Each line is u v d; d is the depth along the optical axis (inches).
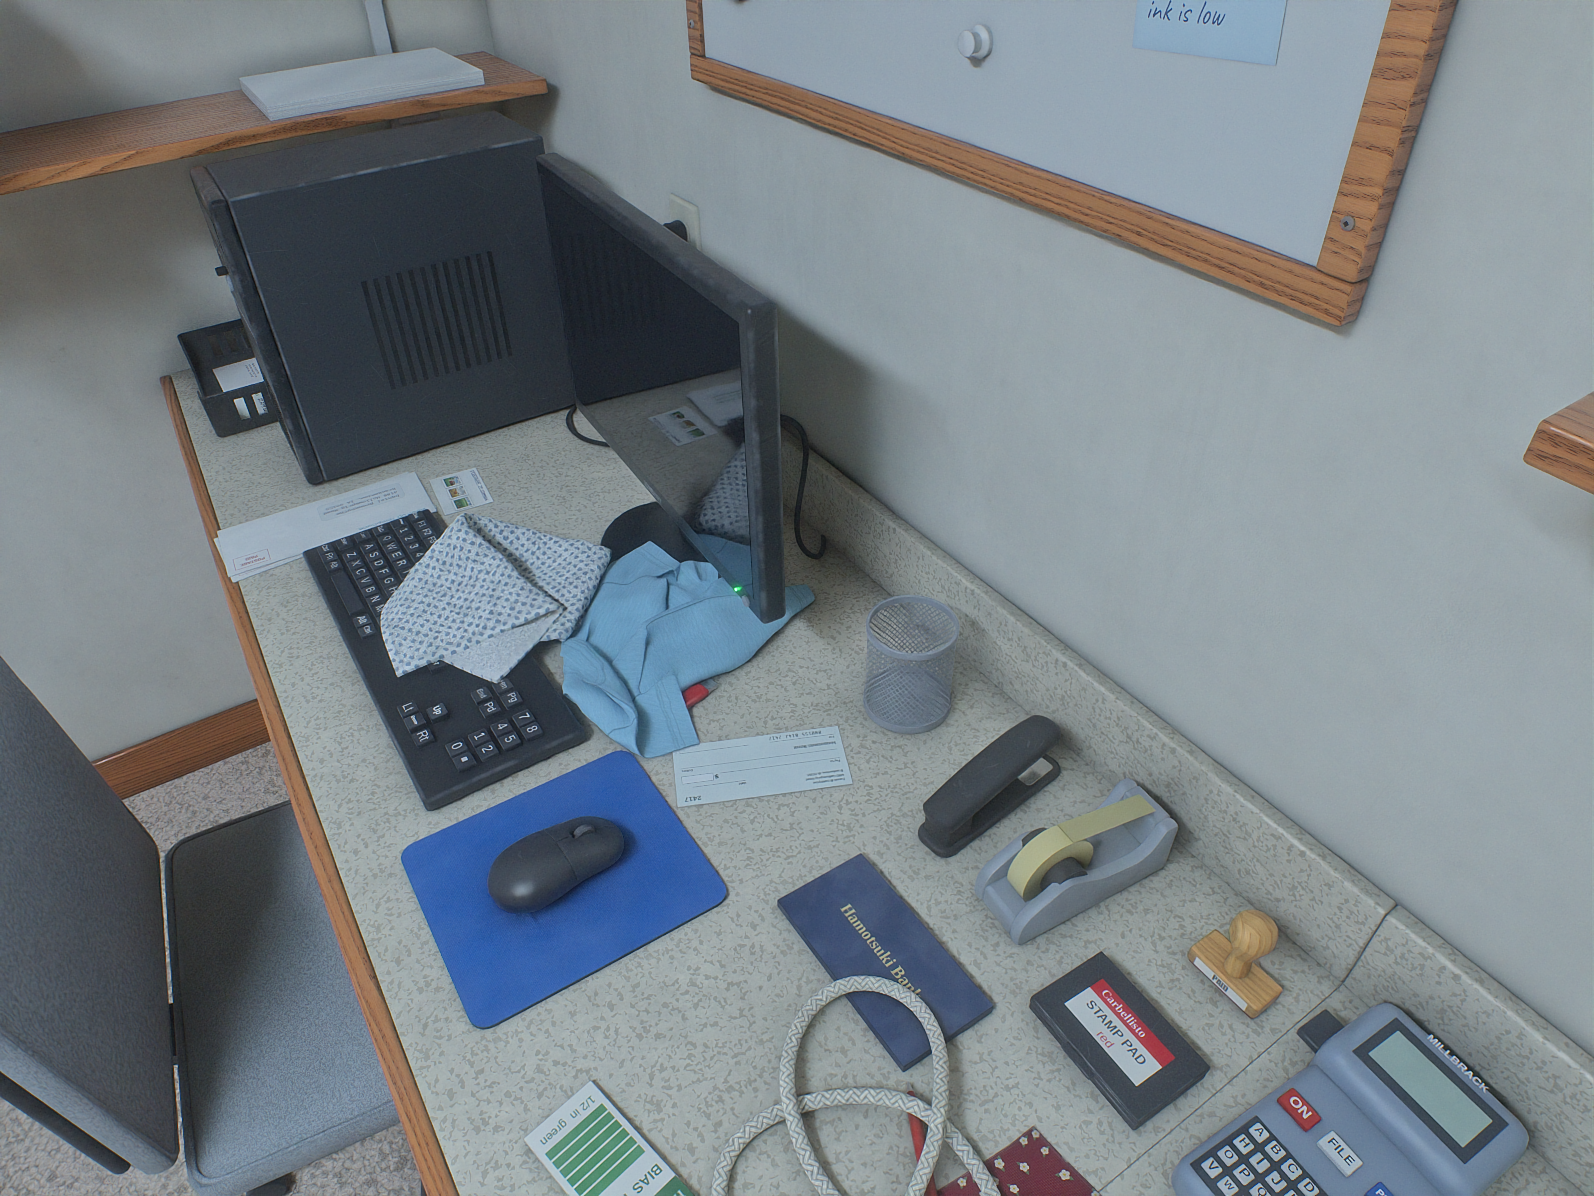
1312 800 27.87
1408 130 19.04
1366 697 25.18
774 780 34.69
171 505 64.41
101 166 44.49
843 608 41.85
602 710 36.39
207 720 73.34
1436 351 20.65
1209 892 30.91
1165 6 22.35
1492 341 19.62
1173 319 26.11
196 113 50.02
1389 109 18.94
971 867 31.84
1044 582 34.60
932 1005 27.87
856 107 32.83
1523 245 18.50
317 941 43.11
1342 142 20.18
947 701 36.46
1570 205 17.58
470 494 48.93
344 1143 37.59
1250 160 22.06
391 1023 28.04
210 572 68.19
